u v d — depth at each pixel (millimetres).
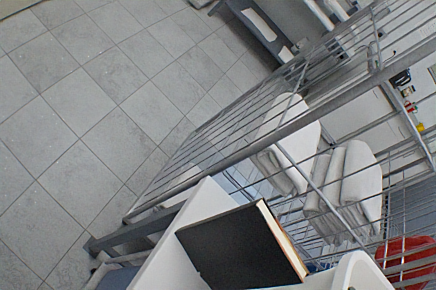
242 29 2974
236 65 2619
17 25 1447
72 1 1775
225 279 522
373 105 2569
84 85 1614
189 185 948
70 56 1621
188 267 556
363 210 888
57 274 1136
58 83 1510
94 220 1360
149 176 1656
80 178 1400
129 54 1914
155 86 1946
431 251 1084
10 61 1355
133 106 1775
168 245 551
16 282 1000
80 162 1433
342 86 2609
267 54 3069
